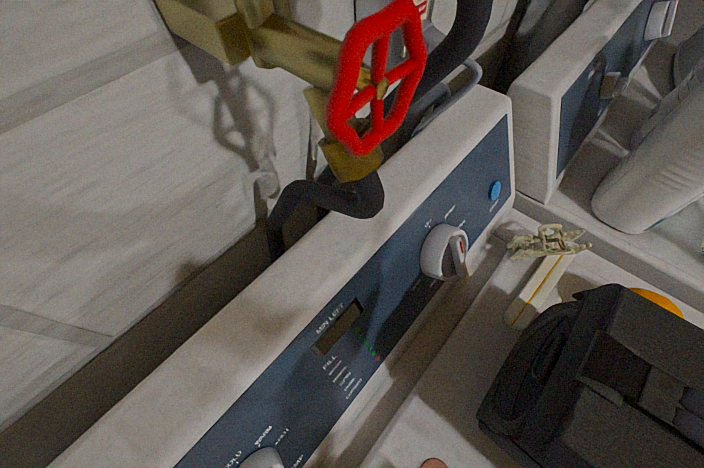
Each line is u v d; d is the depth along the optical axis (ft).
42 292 0.702
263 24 0.477
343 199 0.699
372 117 0.462
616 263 1.530
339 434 1.048
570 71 1.298
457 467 0.967
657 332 0.648
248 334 0.743
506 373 0.967
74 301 0.775
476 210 1.260
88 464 0.613
